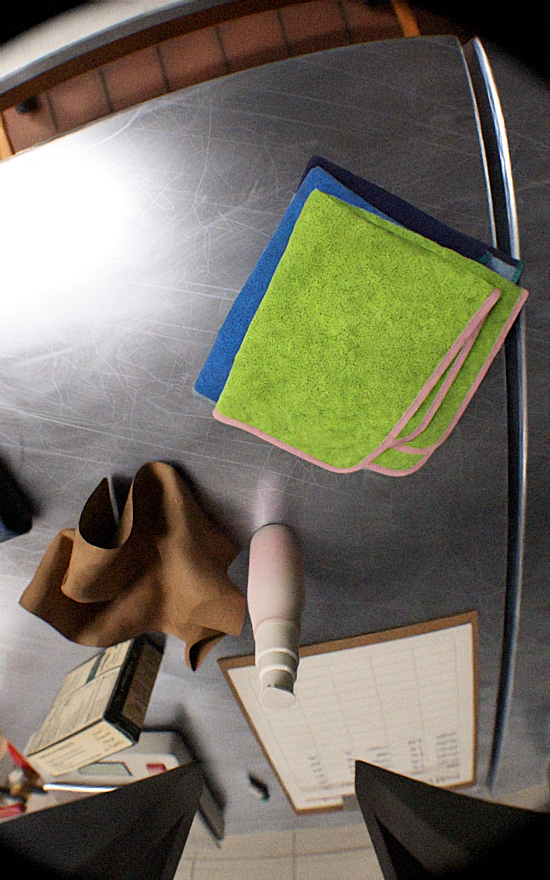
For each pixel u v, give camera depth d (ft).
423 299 0.717
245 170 0.708
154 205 0.736
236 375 0.791
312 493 0.954
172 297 0.800
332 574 1.042
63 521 1.017
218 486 0.958
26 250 0.773
